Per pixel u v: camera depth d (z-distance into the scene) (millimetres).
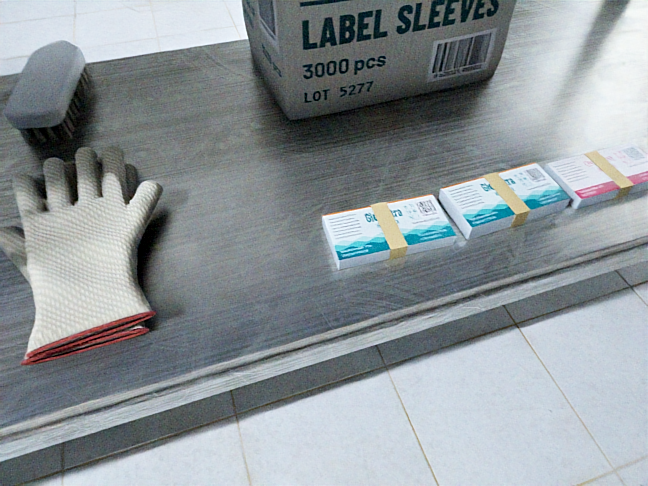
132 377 344
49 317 346
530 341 646
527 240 432
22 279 400
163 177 484
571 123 548
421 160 504
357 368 619
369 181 482
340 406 586
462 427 570
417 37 517
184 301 387
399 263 413
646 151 516
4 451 336
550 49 661
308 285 398
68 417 337
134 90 587
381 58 520
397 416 579
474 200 440
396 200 464
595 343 645
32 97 499
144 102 570
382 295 392
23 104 491
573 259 420
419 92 580
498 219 424
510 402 591
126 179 463
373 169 494
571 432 567
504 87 597
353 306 384
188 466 540
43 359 349
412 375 613
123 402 347
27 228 404
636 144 524
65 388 338
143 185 438
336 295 391
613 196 464
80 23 1244
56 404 331
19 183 438
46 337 336
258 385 603
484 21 536
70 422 338
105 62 630
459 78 586
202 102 571
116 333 356
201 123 544
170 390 353
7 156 504
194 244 426
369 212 434
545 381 609
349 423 573
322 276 404
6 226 423
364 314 380
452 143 523
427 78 567
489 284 402
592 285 707
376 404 588
